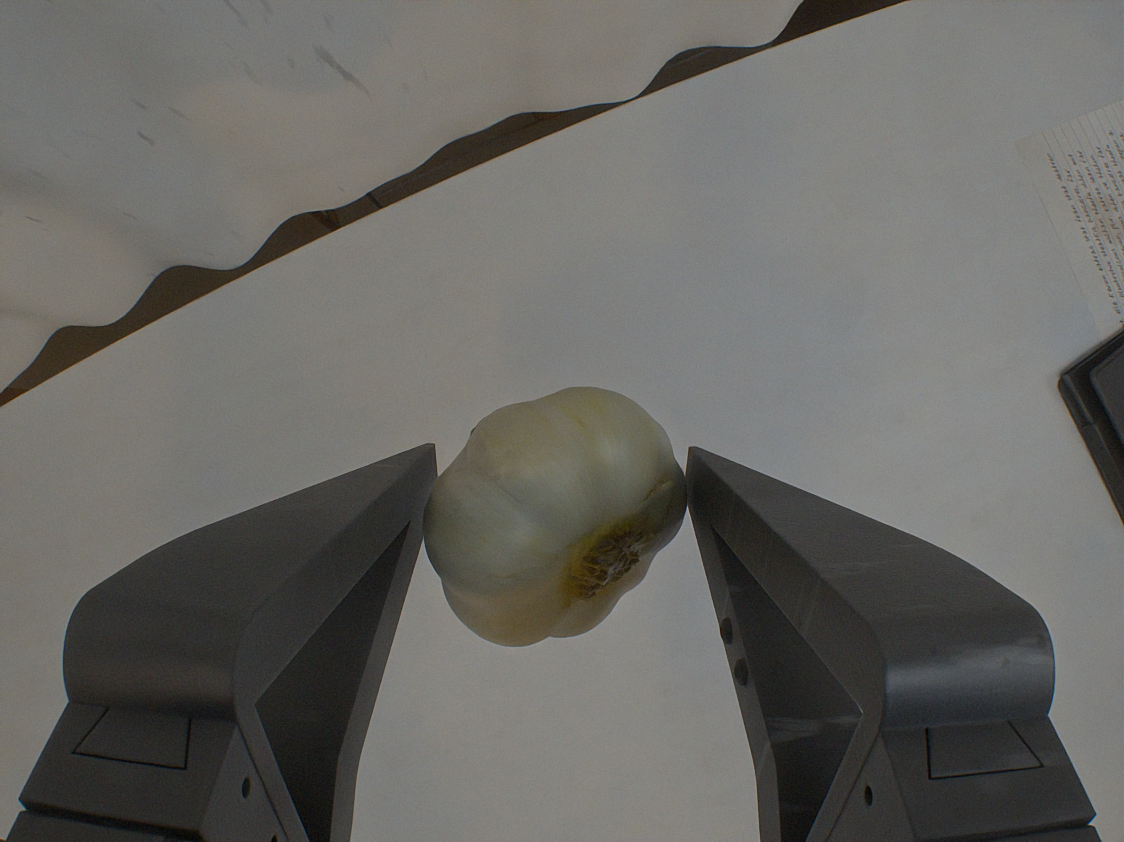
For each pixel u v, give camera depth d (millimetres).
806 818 98
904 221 422
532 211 430
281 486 432
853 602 78
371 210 774
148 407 436
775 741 102
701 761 420
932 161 422
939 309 420
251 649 73
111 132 274
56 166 264
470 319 430
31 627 437
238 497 433
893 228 422
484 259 430
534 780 423
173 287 720
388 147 393
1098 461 409
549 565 121
